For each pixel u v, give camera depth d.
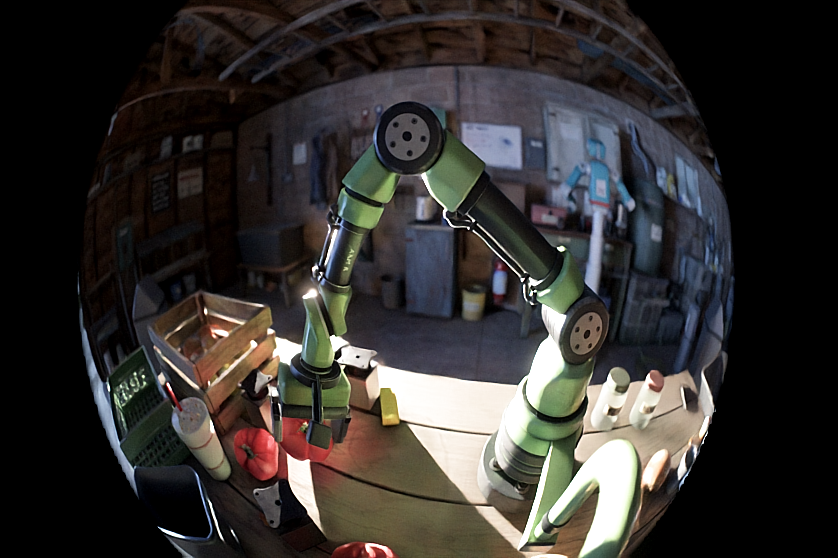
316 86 2.793
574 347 0.250
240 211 3.588
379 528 0.297
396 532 0.291
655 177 1.712
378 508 0.334
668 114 1.010
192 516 0.154
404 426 0.510
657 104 1.222
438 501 0.347
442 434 0.486
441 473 0.399
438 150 0.226
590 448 0.364
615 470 0.064
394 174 0.249
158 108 1.448
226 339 0.457
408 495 0.361
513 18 0.991
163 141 1.733
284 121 2.943
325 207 2.980
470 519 0.303
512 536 0.252
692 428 0.160
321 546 0.248
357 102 2.626
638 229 1.673
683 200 1.443
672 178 1.464
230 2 0.517
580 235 1.845
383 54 2.449
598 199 1.462
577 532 0.201
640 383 0.465
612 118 1.774
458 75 2.241
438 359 2.086
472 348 2.196
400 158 0.231
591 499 0.252
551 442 0.269
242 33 1.546
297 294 3.095
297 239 3.064
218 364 0.428
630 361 1.641
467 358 2.076
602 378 1.578
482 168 0.235
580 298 0.242
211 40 1.350
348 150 2.748
